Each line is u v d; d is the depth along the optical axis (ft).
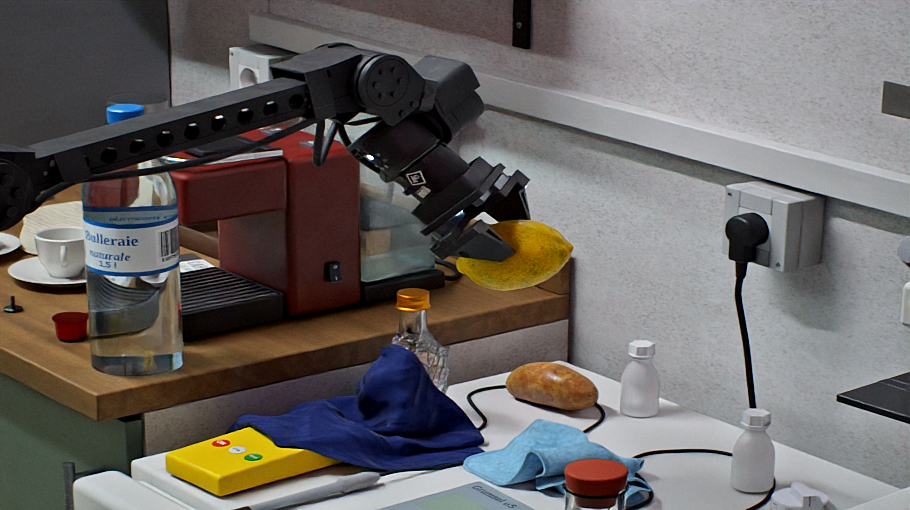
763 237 7.649
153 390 7.797
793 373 7.967
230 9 10.075
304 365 8.130
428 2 9.014
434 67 7.029
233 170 8.035
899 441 7.665
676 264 8.288
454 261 9.126
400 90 6.814
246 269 8.524
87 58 10.291
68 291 8.738
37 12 10.081
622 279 8.530
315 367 8.160
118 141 6.229
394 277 8.632
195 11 10.290
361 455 7.595
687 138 7.982
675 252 8.277
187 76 10.467
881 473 7.762
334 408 7.759
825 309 7.780
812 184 7.586
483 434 7.912
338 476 7.550
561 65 8.507
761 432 7.364
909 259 5.957
